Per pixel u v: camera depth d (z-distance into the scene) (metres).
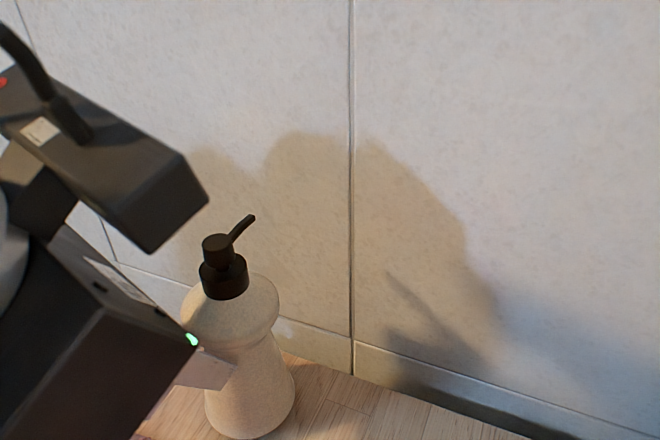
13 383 0.146
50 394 0.146
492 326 0.359
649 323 0.302
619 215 0.272
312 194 0.362
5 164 0.174
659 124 0.238
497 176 0.290
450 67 0.266
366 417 0.375
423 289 0.368
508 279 0.329
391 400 0.387
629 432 0.361
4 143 0.504
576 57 0.237
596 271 0.298
